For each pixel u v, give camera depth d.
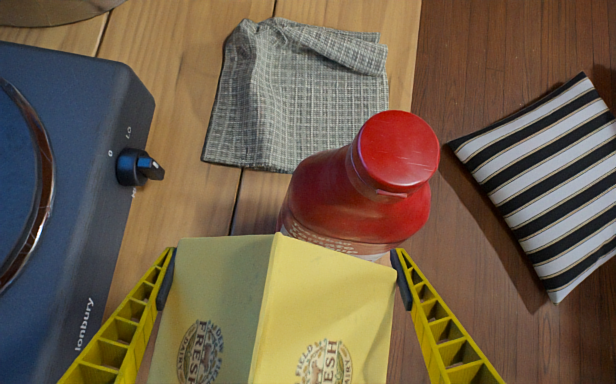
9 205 0.322
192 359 0.168
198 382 0.163
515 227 1.357
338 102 0.460
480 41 1.589
